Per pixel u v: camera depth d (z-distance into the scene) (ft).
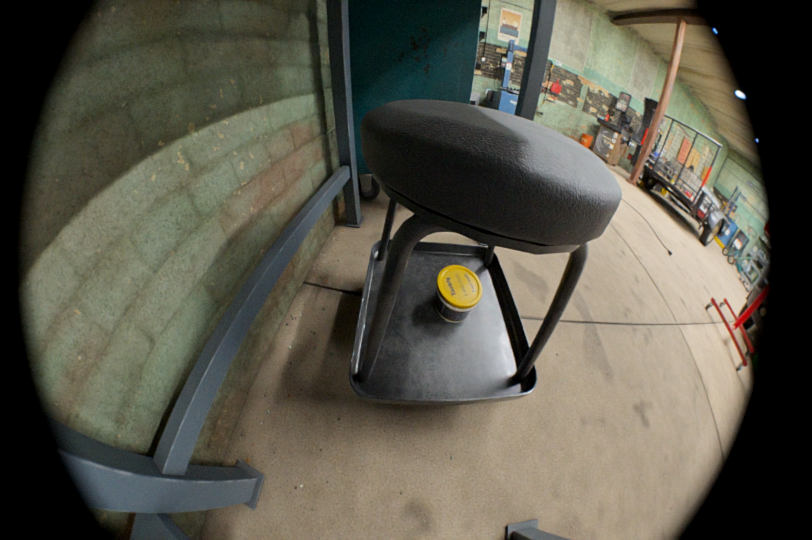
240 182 1.027
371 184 2.924
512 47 8.768
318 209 1.592
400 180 0.449
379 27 1.493
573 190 0.280
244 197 1.080
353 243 2.426
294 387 1.284
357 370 1.149
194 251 0.762
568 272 0.588
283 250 1.188
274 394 1.226
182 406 0.483
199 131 0.663
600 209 0.292
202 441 0.690
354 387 0.980
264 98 1.046
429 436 1.105
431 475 0.934
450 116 0.427
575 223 0.315
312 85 1.543
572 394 1.166
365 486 0.885
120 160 0.314
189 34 0.403
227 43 0.623
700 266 2.290
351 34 1.562
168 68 0.385
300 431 1.079
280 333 1.578
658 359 1.106
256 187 1.173
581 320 1.646
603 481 0.621
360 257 2.261
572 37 7.276
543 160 0.302
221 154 0.839
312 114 1.674
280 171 1.400
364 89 1.946
